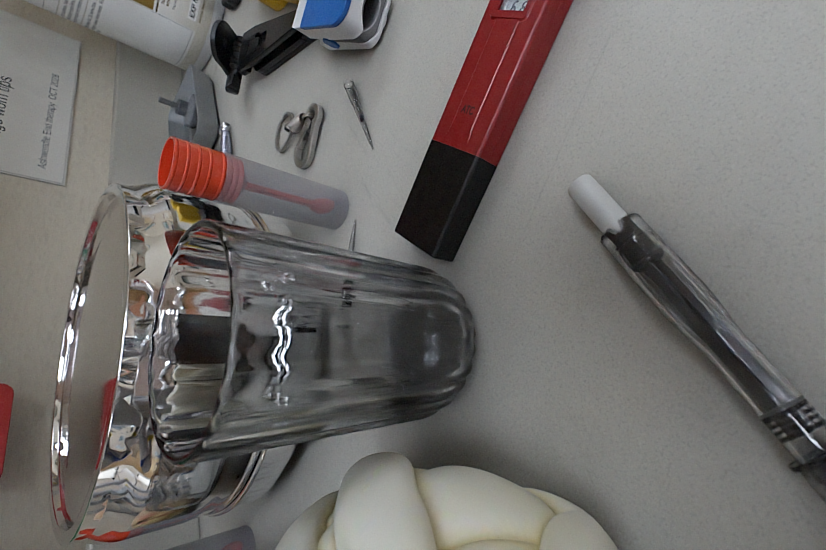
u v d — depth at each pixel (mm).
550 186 154
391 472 114
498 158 169
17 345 318
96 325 231
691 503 112
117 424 166
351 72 260
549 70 161
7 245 344
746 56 117
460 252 180
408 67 221
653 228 128
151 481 177
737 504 106
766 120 112
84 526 178
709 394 113
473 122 165
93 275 259
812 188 104
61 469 248
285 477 252
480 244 173
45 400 313
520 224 161
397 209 212
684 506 113
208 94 427
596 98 146
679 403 117
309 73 299
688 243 121
